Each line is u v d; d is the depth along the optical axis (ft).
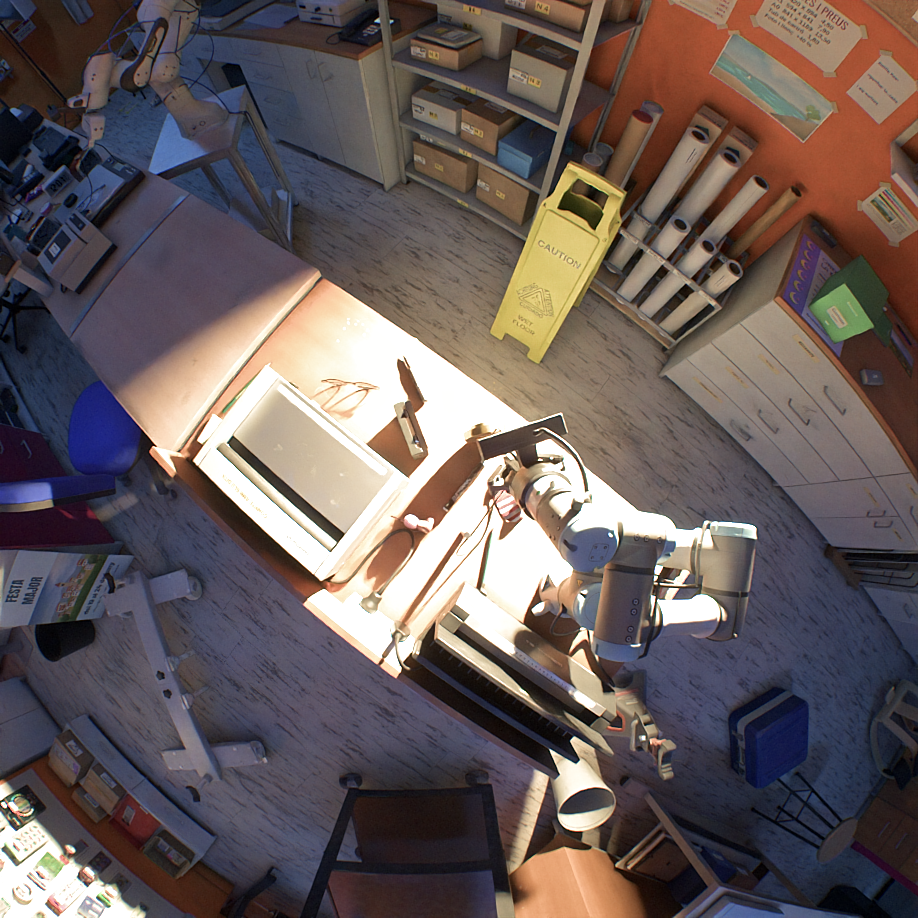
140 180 3.092
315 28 3.631
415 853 4.675
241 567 5.788
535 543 2.827
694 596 1.825
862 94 1.579
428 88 4.507
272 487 2.543
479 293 6.202
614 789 5.349
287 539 2.424
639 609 1.371
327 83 4.258
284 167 6.569
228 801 5.337
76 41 4.801
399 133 5.200
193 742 4.846
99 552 5.292
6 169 2.776
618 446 5.938
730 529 1.617
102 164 3.047
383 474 2.591
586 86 3.709
